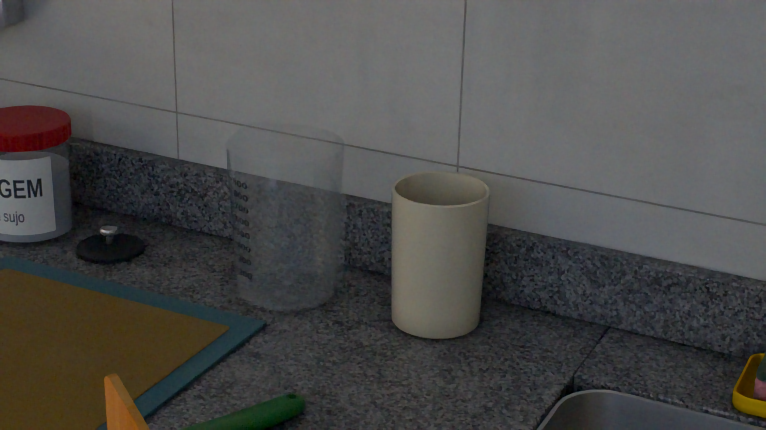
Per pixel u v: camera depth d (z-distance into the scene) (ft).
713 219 3.831
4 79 4.871
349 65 4.200
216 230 4.571
